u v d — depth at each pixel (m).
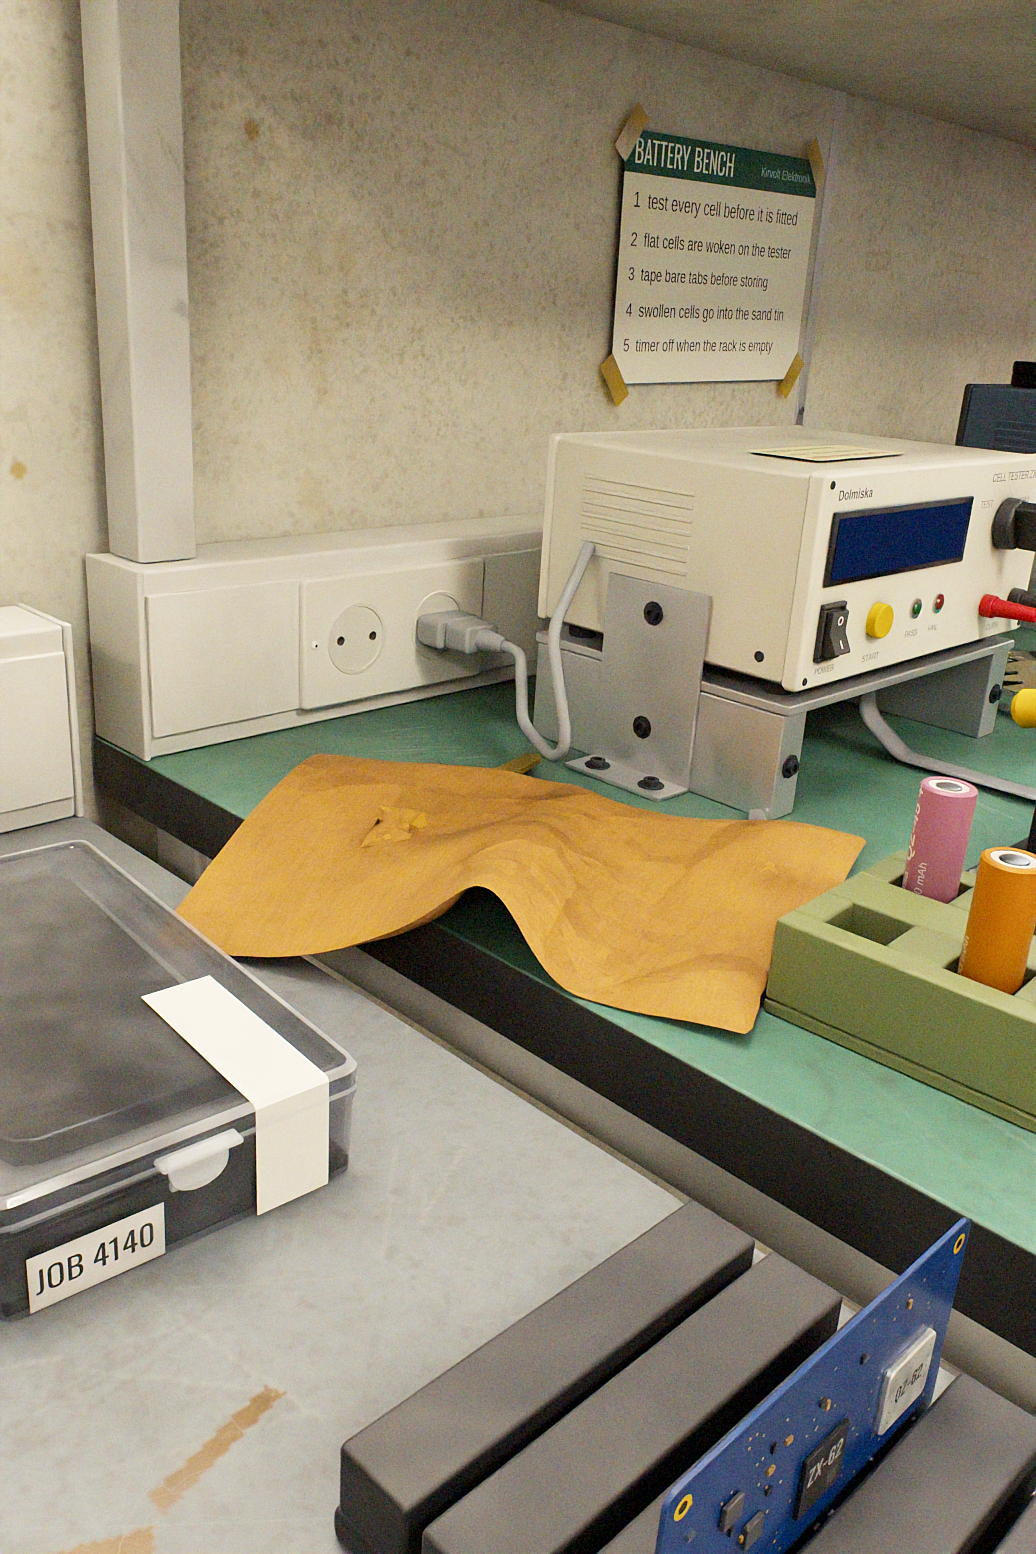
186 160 0.580
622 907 0.470
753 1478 0.206
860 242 0.970
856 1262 0.382
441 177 0.681
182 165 0.538
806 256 0.919
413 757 0.623
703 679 0.583
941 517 0.588
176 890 0.515
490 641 0.660
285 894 0.486
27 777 0.554
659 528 0.580
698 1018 0.397
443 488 0.745
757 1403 0.267
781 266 0.902
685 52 0.782
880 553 0.558
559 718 0.584
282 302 0.635
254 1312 0.304
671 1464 0.245
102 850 0.548
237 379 0.630
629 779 0.604
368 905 0.462
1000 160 1.079
